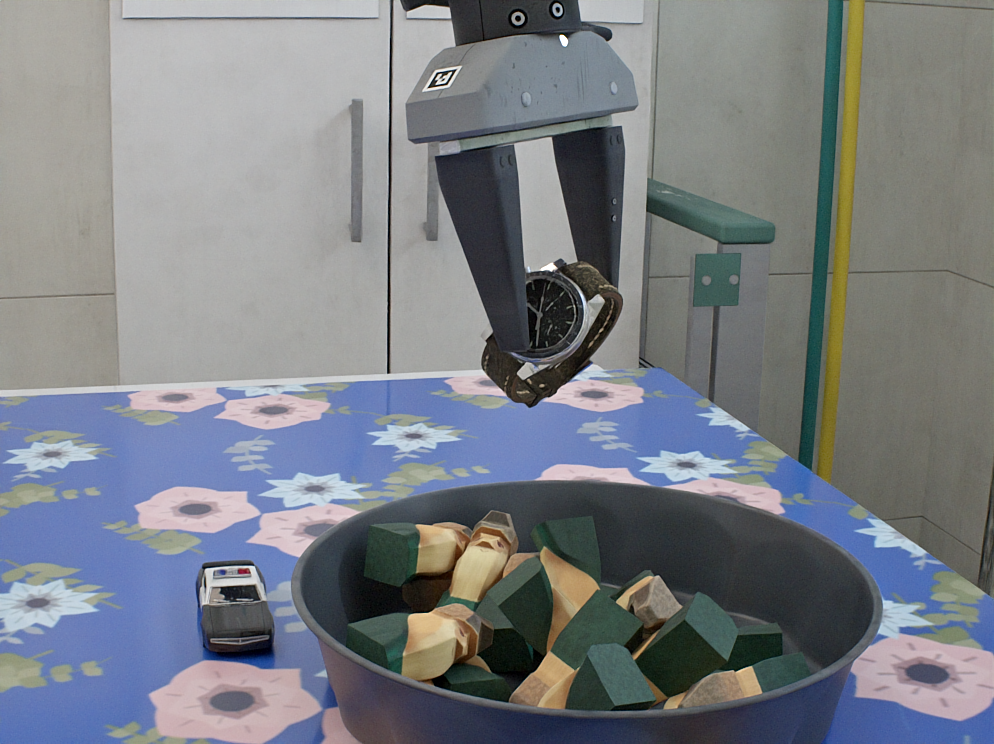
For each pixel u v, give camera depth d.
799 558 0.746
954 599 0.796
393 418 1.123
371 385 1.214
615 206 0.664
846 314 2.148
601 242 0.666
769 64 2.019
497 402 1.173
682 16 1.969
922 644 0.739
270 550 0.851
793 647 0.734
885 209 2.123
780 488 0.980
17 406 1.126
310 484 0.968
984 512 2.098
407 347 1.618
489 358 0.631
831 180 2.026
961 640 0.743
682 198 1.797
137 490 0.945
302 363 1.591
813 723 0.614
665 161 2.014
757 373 1.667
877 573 0.834
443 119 0.575
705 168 2.032
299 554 0.847
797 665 0.624
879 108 2.081
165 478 0.971
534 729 0.561
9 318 1.832
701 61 1.992
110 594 0.780
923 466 2.252
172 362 1.553
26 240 1.814
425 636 0.625
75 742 0.620
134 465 0.995
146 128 1.486
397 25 1.528
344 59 1.522
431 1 0.639
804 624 0.731
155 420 1.100
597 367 1.302
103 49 1.782
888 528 0.907
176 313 1.541
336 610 0.716
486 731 0.569
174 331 1.546
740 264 1.624
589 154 0.659
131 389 1.194
